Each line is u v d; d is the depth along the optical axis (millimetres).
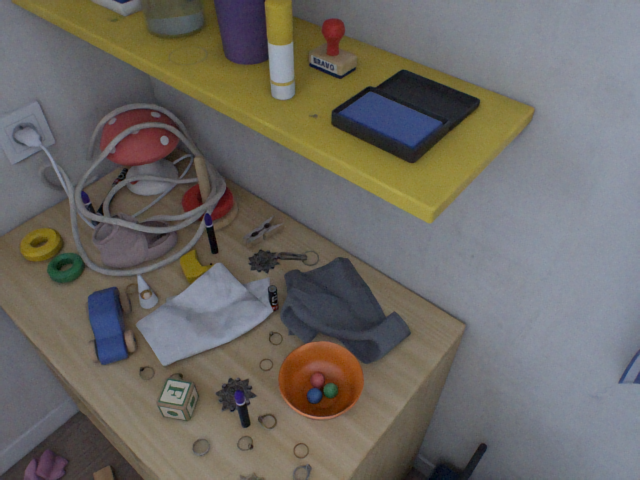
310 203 895
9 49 787
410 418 806
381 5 578
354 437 673
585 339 658
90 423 1296
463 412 952
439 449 1100
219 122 940
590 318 633
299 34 632
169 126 919
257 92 540
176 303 809
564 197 563
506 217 632
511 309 716
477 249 695
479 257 701
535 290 667
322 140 482
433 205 422
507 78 529
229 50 572
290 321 792
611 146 497
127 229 837
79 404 1270
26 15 783
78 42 868
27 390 1152
